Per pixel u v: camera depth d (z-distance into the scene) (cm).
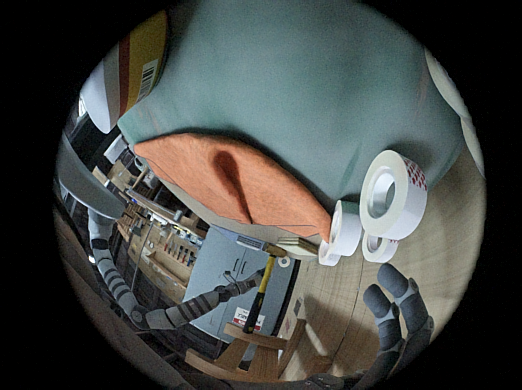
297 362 19.5
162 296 127.3
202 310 33.2
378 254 10.5
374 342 6.0
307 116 6.9
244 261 112.0
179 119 9.1
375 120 5.3
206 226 187.9
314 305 36.6
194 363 10.2
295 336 31.8
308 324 32.3
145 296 120.7
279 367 22.7
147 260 147.5
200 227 187.3
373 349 5.1
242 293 46.6
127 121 9.6
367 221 7.3
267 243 40.0
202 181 15.2
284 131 8.4
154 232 174.0
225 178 12.4
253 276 53.3
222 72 5.4
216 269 108.5
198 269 108.2
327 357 11.4
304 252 29.0
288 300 123.9
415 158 5.5
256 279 51.7
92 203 14.6
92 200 14.5
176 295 124.1
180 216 115.4
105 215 22.3
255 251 116.3
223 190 13.5
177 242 165.3
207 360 12.1
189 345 86.6
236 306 90.4
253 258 113.1
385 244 9.9
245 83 5.9
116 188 174.8
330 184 11.4
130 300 18.5
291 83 5.4
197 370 54.3
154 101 7.2
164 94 6.7
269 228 27.4
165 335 87.2
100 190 18.0
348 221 9.7
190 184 17.9
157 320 20.1
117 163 165.0
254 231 33.5
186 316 28.1
